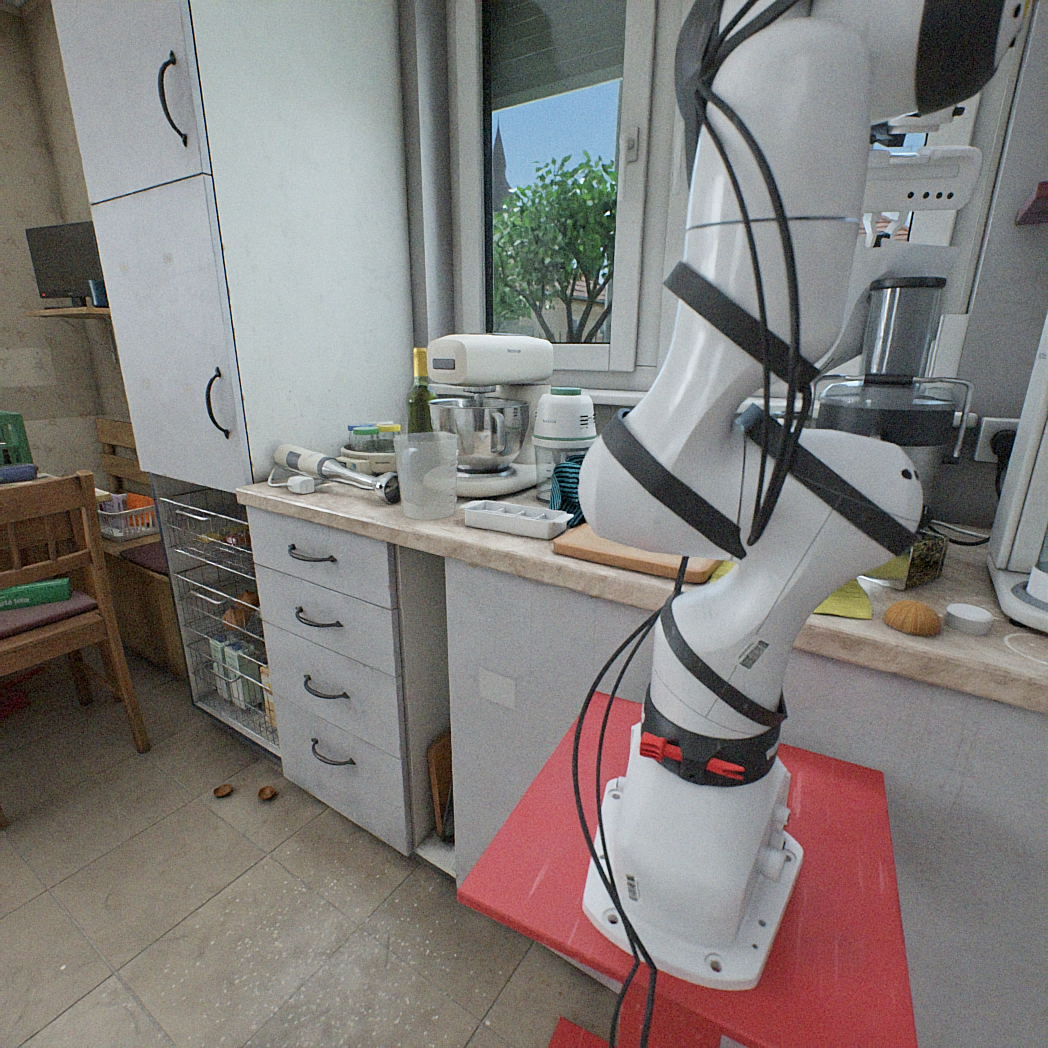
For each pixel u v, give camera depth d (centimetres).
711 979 41.5
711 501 41.7
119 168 128.3
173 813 153.2
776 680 46.4
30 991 110.8
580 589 83.0
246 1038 103.6
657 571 79.4
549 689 93.6
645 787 48.4
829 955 43.9
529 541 93.8
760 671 45.1
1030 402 74.8
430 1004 109.2
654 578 79.1
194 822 150.4
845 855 52.6
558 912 47.1
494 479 119.8
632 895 45.4
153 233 127.0
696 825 45.1
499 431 112.2
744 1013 40.0
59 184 260.8
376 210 148.2
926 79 35.7
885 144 78.8
